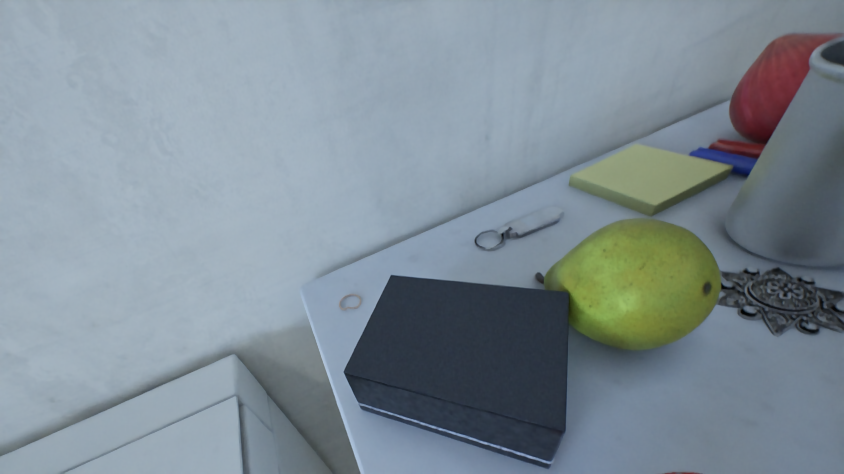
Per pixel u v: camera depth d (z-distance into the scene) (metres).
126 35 0.190
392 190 0.303
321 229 0.304
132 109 0.211
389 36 0.230
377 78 0.244
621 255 0.158
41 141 0.207
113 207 0.241
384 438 0.192
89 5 0.179
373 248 0.335
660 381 0.174
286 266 0.316
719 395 0.163
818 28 0.343
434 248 0.300
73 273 0.260
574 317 0.180
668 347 0.185
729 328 0.183
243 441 0.273
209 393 0.303
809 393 0.154
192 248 0.277
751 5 0.303
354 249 0.329
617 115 0.330
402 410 0.182
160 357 0.335
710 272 0.150
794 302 0.178
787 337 0.173
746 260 0.210
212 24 0.199
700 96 0.348
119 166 0.227
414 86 0.255
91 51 0.190
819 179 0.170
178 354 0.340
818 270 0.193
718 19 0.301
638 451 0.156
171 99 0.214
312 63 0.226
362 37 0.226
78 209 0.235
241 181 0.258
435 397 0.156
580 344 0.200
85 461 0.288
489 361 0.161
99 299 0.279
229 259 0.294
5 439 0.336
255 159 0.251
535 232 0.279
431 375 0.164
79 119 0.206
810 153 0.169
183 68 0.207
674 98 0.339
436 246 0.301
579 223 0.273
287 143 0.251
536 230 0.281
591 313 0.168
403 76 0.248
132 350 0.319
